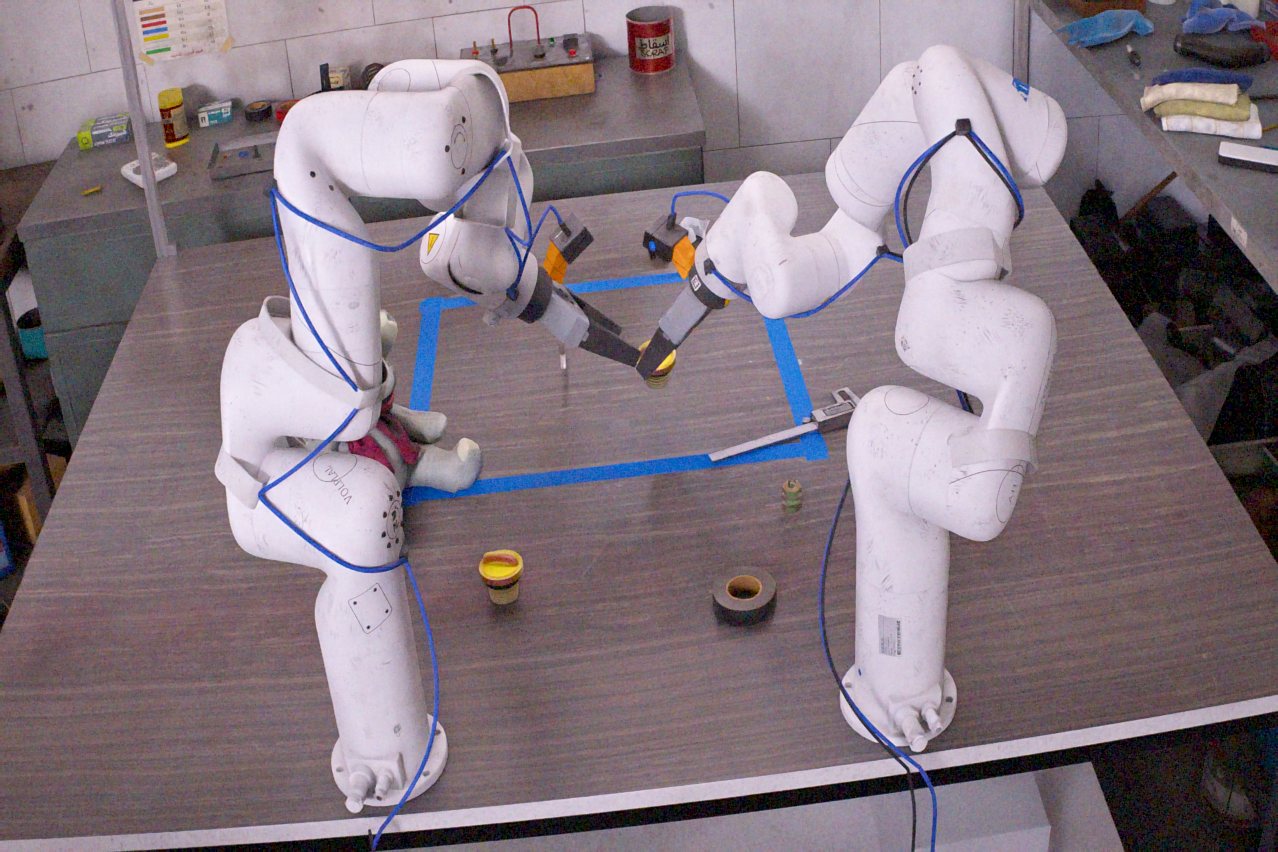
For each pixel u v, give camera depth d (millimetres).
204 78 3132
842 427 1946
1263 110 2466
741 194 1708
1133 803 2630
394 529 1374
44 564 1848
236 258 2516
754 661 1603
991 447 1291
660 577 1732
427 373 2145
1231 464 2817
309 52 3128
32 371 3192
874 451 1363
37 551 1872
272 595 1762
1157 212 3328
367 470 1358
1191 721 1479
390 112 1305
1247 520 1711
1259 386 2824
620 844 2367
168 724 1591
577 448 1959
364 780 1455
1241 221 2131
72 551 1866
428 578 1765
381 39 3130
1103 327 2095
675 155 2816
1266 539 2632
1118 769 2703
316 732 1567
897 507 1380
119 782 1521
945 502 1321
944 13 3191
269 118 3083
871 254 1696
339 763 1511
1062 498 1782
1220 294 3089
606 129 2850
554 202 2571
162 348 2283
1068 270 2237
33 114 3128
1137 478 1800
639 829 2390
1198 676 1511
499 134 1420
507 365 2144
